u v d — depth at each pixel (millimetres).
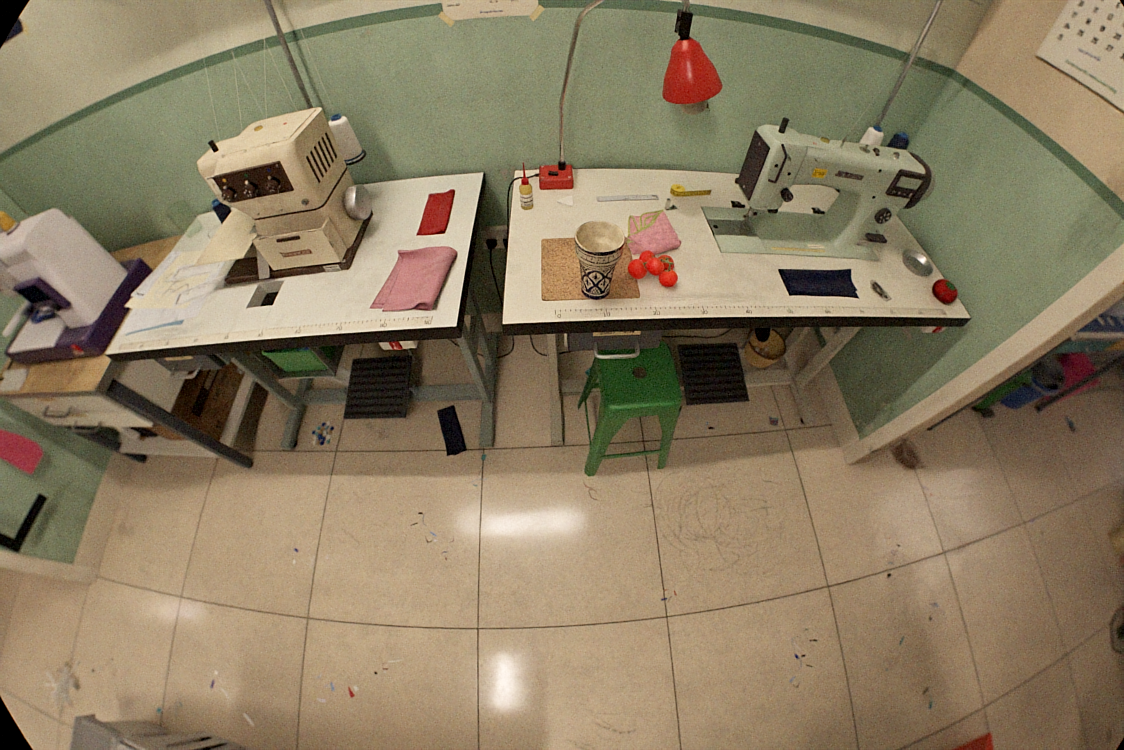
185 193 884
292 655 951
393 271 774
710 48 742
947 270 859
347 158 783
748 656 1003
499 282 1390
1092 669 790
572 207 899
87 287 664
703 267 798
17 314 656
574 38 662
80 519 945
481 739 877
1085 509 1158
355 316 711
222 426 1191
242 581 1052
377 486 1270
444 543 1180
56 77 489
